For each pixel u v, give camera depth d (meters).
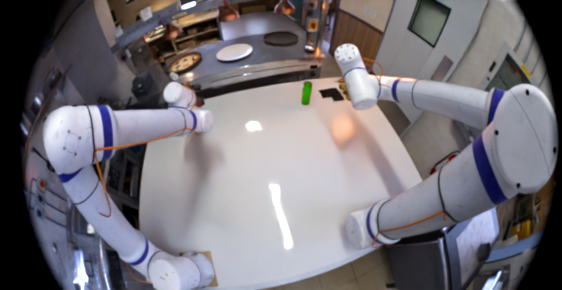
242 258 0.644
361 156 0.957
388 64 1.610
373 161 0.940
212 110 1.123
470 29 0.466
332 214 0.774
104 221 0.221
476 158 0.133
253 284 0.579
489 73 0.461
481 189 0.115
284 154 0.950
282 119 1.088
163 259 0.372
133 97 0.983
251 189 0.833
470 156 0.148
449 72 0.874
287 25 3.970
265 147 0.971
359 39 2.060
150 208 0.716
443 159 1.175
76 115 0.108
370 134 1.050
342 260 0.649
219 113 1.107
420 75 1.221
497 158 0.084
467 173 0.148
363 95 0.508
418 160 1.635
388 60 1.585
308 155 0.951
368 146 0.997
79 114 0.116
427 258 0.635
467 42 0.561
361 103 0.526
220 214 0.752
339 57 0.538
